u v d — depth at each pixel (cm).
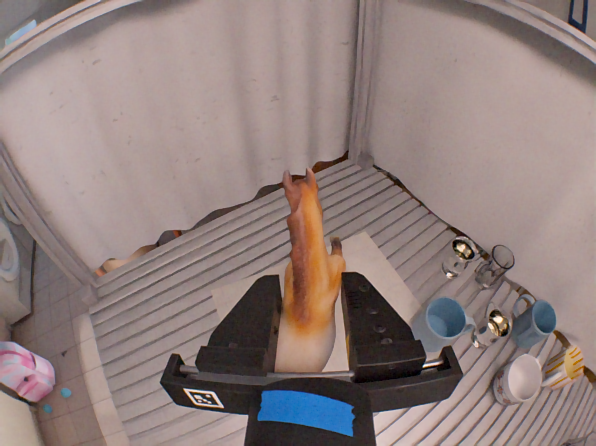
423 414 40.8
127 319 54.1
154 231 67.8
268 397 9.9
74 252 55.2
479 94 47.0
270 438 8.0
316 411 8.7
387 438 37.7
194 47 45.1
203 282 61.3
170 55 44.1
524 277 53.9
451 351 11.9
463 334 47.8
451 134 58.4
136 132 49.8
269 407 9.4
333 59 65.1
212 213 194.3
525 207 48.6
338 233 70.0
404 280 60.4
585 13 28.4
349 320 15.1
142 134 50.3
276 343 16.5
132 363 47.2
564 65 26.7
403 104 68.1
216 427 40.0
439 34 47.4
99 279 60.9
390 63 63.7
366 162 84.1
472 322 43.8
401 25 54.2
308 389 9.7
